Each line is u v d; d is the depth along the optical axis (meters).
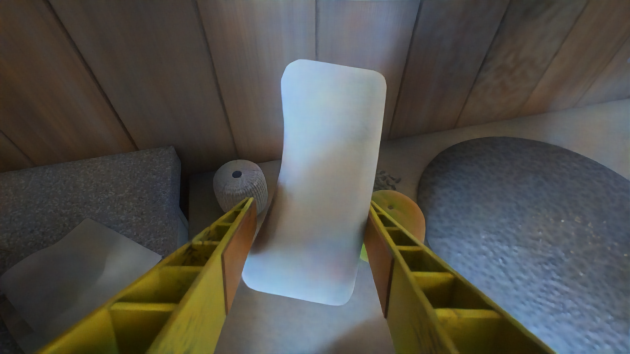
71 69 0.362
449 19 0.431
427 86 0.514
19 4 0.306
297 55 0.417
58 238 0.370
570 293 0.392
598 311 0.377
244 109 0.461
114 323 0.066
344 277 0.122
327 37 0.408
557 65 0.549
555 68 0.554
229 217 0.121
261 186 0.435
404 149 0.569
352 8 0.388
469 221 0.462
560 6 0.459
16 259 0.353
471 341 0.068
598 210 0.474
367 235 0.130
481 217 0.467
